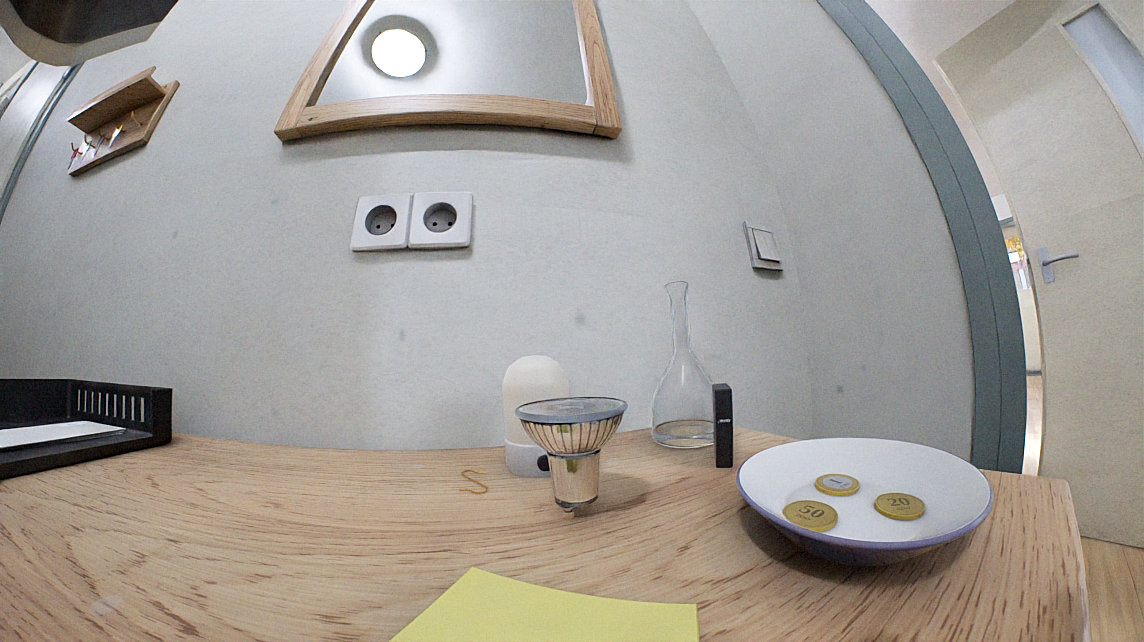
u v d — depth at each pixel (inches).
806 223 16.08
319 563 2.87
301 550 3.02
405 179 11.57
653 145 15.40
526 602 2.51
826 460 4.52
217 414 7.78
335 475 6.45
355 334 10.28
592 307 12.98
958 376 7.10
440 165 12.07
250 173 9.29
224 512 3.14
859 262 12.62
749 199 16.97
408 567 3.33
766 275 16.29
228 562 2.04
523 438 7.61
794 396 15.76
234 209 8.93
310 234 10.12
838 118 11.79
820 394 15.56
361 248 10.48
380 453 8.97
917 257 9.09
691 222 15.17
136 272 6.44
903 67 6.58
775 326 15.93
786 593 2.25
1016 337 4.33
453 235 11.50
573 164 13.79
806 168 15.19
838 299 14.28
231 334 8.50
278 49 9.91
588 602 2.49
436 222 12.04
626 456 8.75
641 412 12.91
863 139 10.66
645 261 14.00
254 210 9.30
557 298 12.63
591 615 2.28
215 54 8.19
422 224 11.23
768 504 3.64
